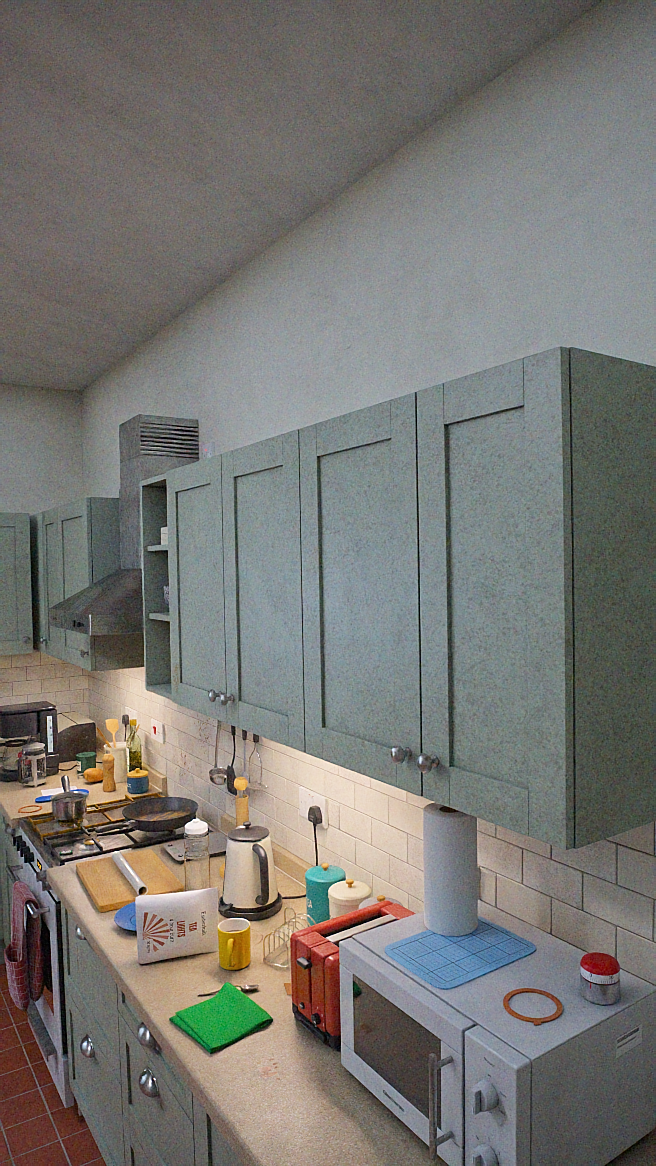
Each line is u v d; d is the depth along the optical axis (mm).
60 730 3789
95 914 2082
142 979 1742
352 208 1993
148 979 1742
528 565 1106
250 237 2302
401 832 1886
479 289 1612
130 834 2769
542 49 1442
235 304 2587
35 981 2548
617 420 1112
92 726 3846
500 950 1344
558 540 1058
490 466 1175
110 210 2101
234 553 1923
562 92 1407
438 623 1276
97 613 2498
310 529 1612
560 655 1061
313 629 1614
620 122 1306
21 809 3022
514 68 1504
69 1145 2377
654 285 1265
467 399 1201
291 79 1543
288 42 1429
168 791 3247
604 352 1354
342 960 1391
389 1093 1279
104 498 3097
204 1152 1474
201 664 2141
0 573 3724
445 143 1683
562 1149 1085
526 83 1480
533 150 1473
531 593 1103
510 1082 1038
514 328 1532
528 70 1474
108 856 2511
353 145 1799
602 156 1340
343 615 1530
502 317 1559
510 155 1523
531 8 1344
